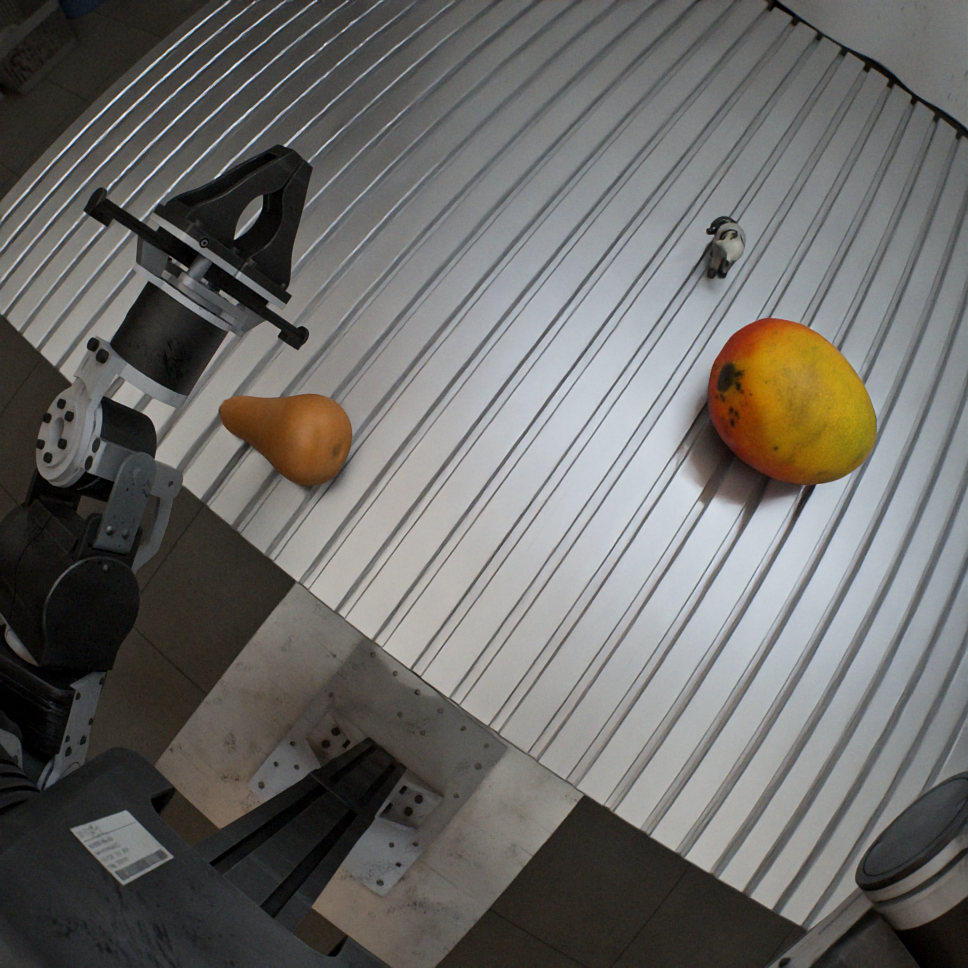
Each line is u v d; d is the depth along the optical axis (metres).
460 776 0.830
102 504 1.393
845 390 0.477
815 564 0.562
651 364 0.595
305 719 0.843
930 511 0.568
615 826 1.260
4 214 0.637
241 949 0.184
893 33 0.649
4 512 1.386
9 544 0.359
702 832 0.508
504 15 0.696
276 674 0.865
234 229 0.352
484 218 0.629
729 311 0.608
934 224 0.642
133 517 0.359
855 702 0.530
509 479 0.571
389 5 0.700
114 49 1.719
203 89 0.671
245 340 0.598
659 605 0.549
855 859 0.499
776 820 0.509
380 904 0.799
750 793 0.514
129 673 1.314
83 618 0.348
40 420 1.436
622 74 0.682
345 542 0.559
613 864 1.242
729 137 0.657
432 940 0.788
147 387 0.350
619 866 1.241
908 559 0.558
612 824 1.261
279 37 0.689
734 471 0.575
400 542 0.560
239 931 0.194
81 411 0.340
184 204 0.331
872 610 0.558
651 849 1.249
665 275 0.615
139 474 0.351
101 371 0.336
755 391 0.488
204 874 0.213
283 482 0.569
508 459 0.587
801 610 0.548
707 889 1.227
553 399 0.600
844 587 0.561
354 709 0.848
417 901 0.801
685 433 0.581
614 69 0.676
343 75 0.671
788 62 0.691
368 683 0.855
